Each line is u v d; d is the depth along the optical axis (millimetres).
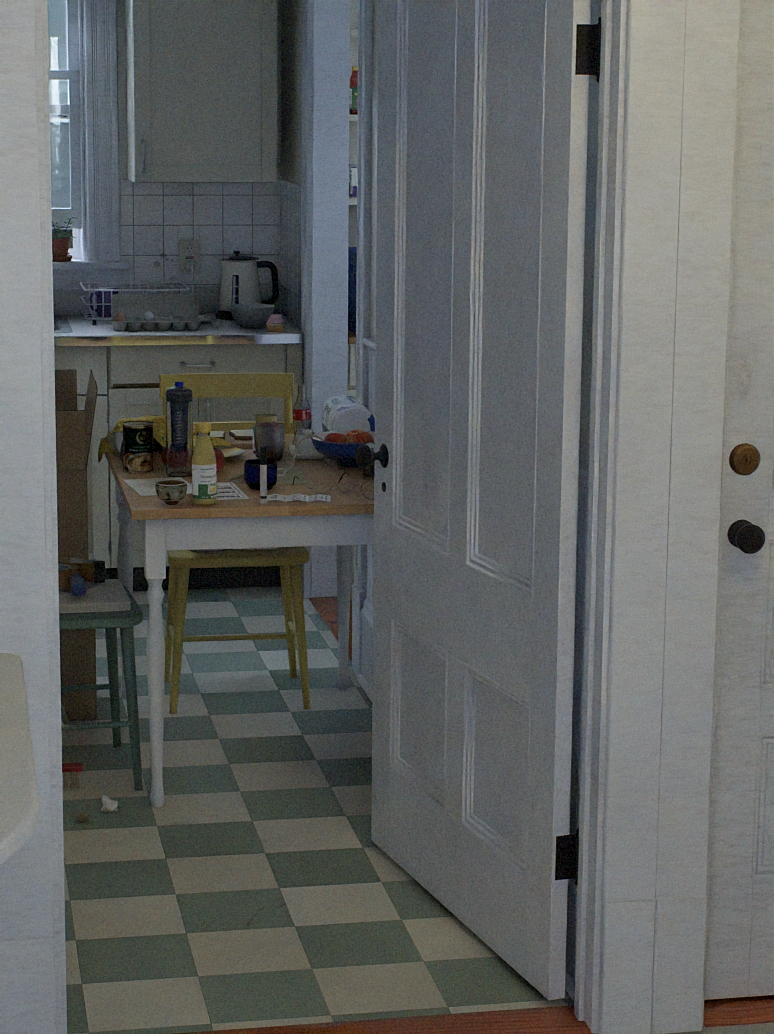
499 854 4419
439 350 4597
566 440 4037
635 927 4072
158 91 7582
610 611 3968
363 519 5353
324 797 5476
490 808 4485
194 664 6717
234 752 5837
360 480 5616
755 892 4228
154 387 8050
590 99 4107
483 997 4283
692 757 4038
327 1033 4103
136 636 7050
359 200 6382
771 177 3966
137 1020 4163
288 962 4445
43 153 3635
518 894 4346
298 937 4576
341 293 7414
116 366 7438
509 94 4193
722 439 3934
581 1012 4167
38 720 3793
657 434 3909
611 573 3955
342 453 5739
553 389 4058
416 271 4692
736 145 3857
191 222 7995
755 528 4024
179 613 6143
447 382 4566
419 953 4514
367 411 6009
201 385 6451
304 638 6212
